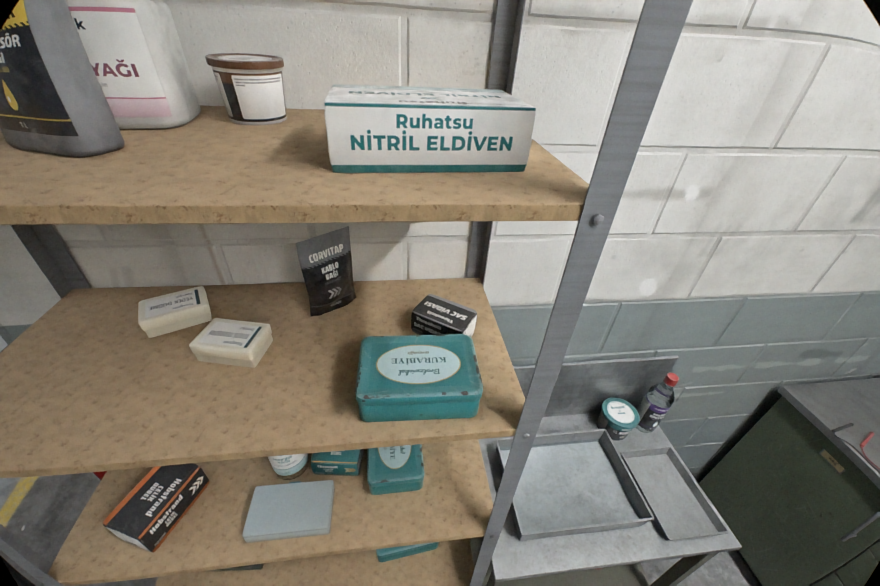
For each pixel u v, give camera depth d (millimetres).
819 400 1284
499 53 619
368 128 354
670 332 1115
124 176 340
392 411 541
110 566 705
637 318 1059
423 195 340
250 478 851
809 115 761
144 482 766
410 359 581
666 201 841
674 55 662
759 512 1445
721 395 1364
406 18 584
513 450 589
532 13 598
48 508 1604
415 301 802
